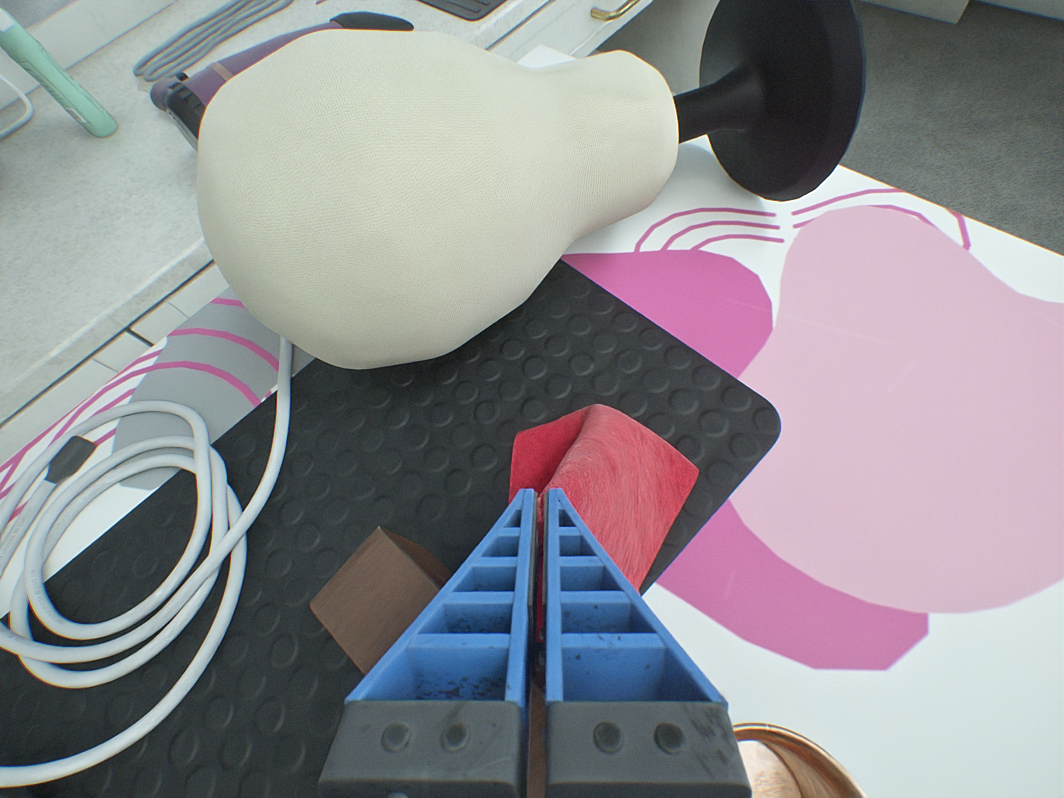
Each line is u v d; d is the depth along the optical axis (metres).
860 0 1.658
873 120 1.416
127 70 0.658
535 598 0.124
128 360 0.495
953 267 0.313
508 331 0.342
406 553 0.218
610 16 0.657
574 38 0.674
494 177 0.223
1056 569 0.236
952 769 0.211
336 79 0.200
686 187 0.379
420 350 0.267
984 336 0.291
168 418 0.362
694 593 0.256
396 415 0.327
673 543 0.264
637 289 0.345
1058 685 0.217
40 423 0.470
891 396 0.284
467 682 0.102
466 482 0.298
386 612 0.204
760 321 0.319
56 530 0.327
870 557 0.250
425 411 0.325
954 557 0.245
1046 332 0.286
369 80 0.203
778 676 0.235
